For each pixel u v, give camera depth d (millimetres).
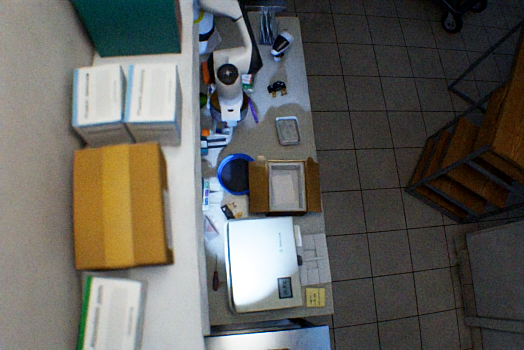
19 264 460
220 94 1215
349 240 2474
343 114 2716
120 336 603
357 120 2718
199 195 1070
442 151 2458
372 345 2308
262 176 1502
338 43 2883
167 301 695
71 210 669
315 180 1550
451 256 2538
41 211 542
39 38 538
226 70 1152
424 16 3094
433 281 2473
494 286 2171
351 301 2368
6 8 434
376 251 2478
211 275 1479
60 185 623
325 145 2631
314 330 1434
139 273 702
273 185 1591
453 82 2823
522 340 1927
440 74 2942
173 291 702
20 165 481
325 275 1521
